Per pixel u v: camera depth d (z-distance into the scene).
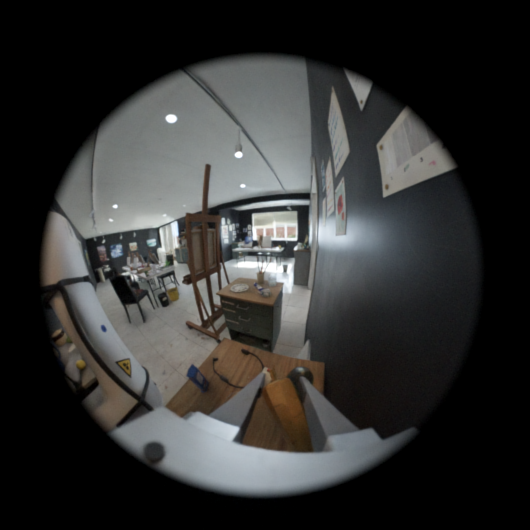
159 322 1.583
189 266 1.067
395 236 0.105
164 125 0.455
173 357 1.040
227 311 1.087
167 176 1.484
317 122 0.405
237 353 0.393
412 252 0.075
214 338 1.297
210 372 0.307
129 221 3.232
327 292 0.574
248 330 1.077
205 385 0.244
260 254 4.654
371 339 0.137
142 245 5.924
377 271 0.155
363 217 0.199
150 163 0.938
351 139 0.147
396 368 0.065
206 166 0.888
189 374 0.207
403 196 0.074
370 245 0.180
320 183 0.824
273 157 1.493
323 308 0.619
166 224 6.332
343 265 0.354
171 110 0.324
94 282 2.595
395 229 0.103
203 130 0.723
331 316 0.426
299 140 1.012
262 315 0.947
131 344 1.011
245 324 1.060
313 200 2.031
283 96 0.377
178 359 1.032
